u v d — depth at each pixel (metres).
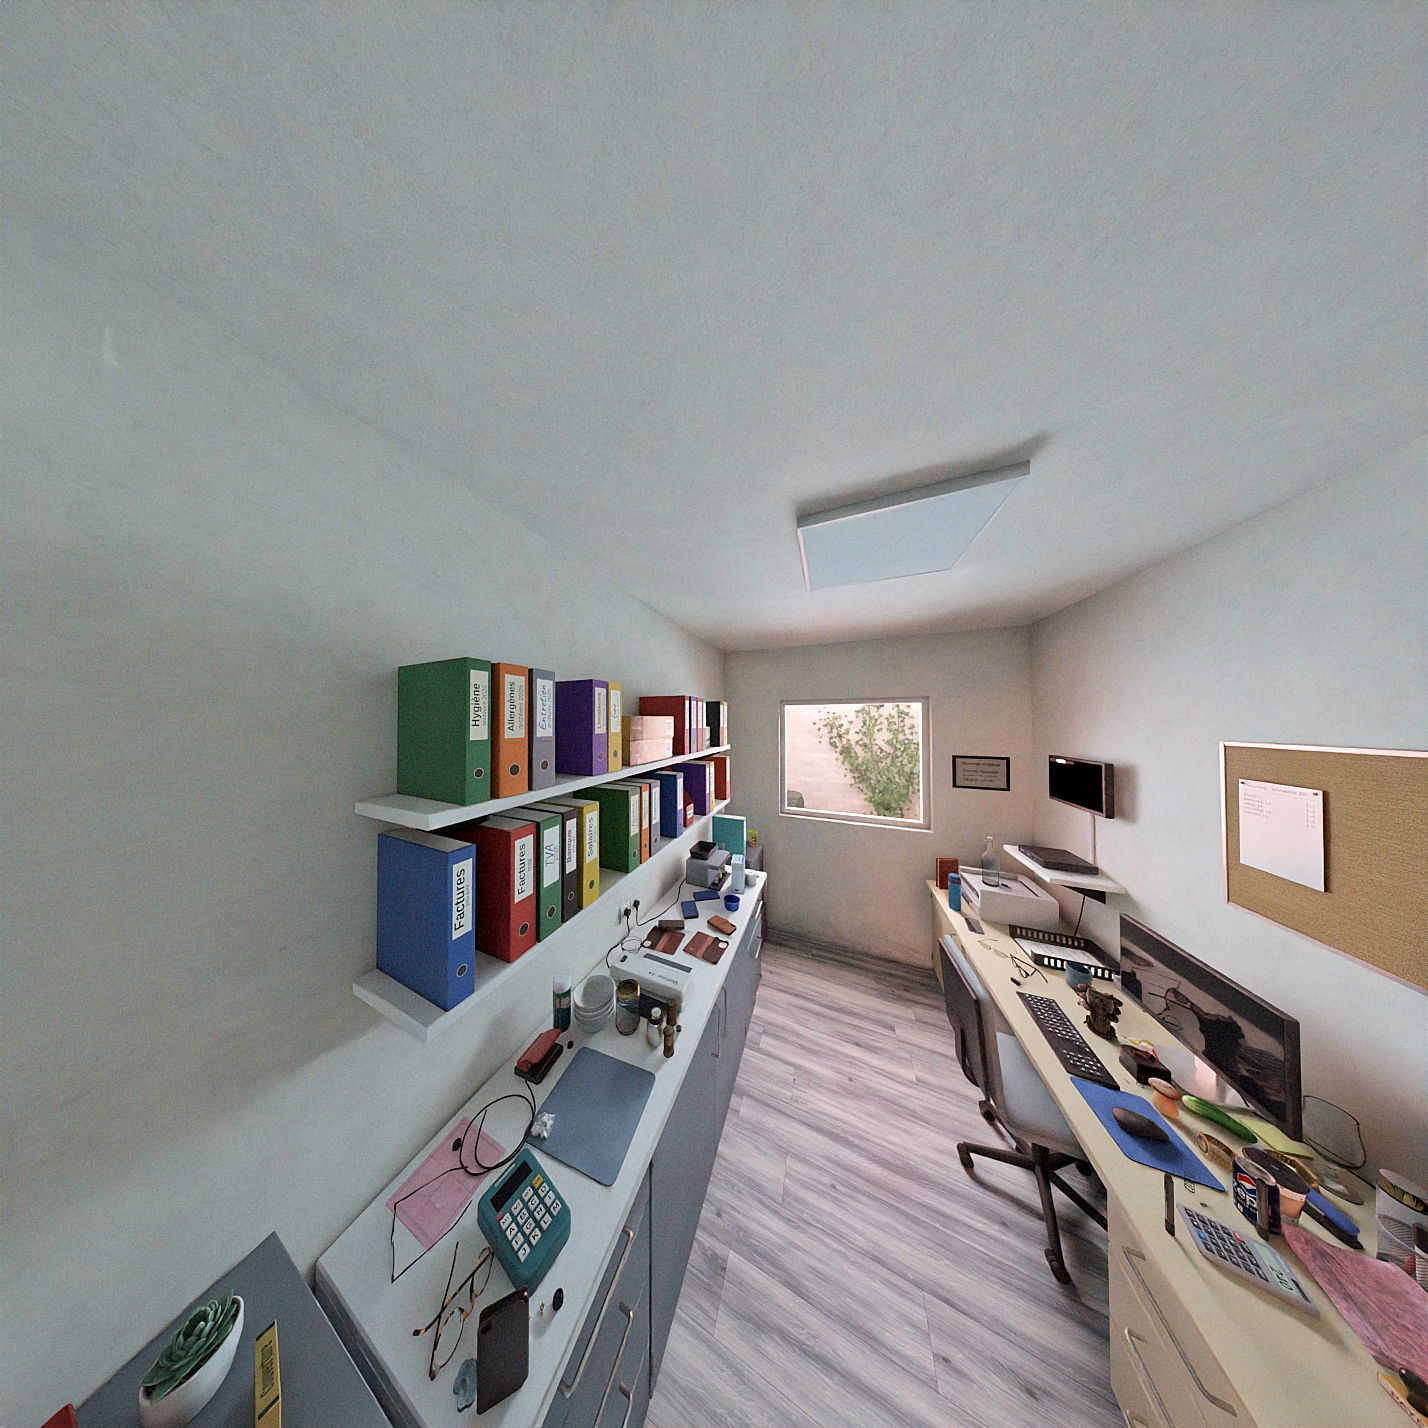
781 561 1.410
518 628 1.123
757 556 1.367
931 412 0.730
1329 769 0.935
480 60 0.340
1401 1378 0.584
